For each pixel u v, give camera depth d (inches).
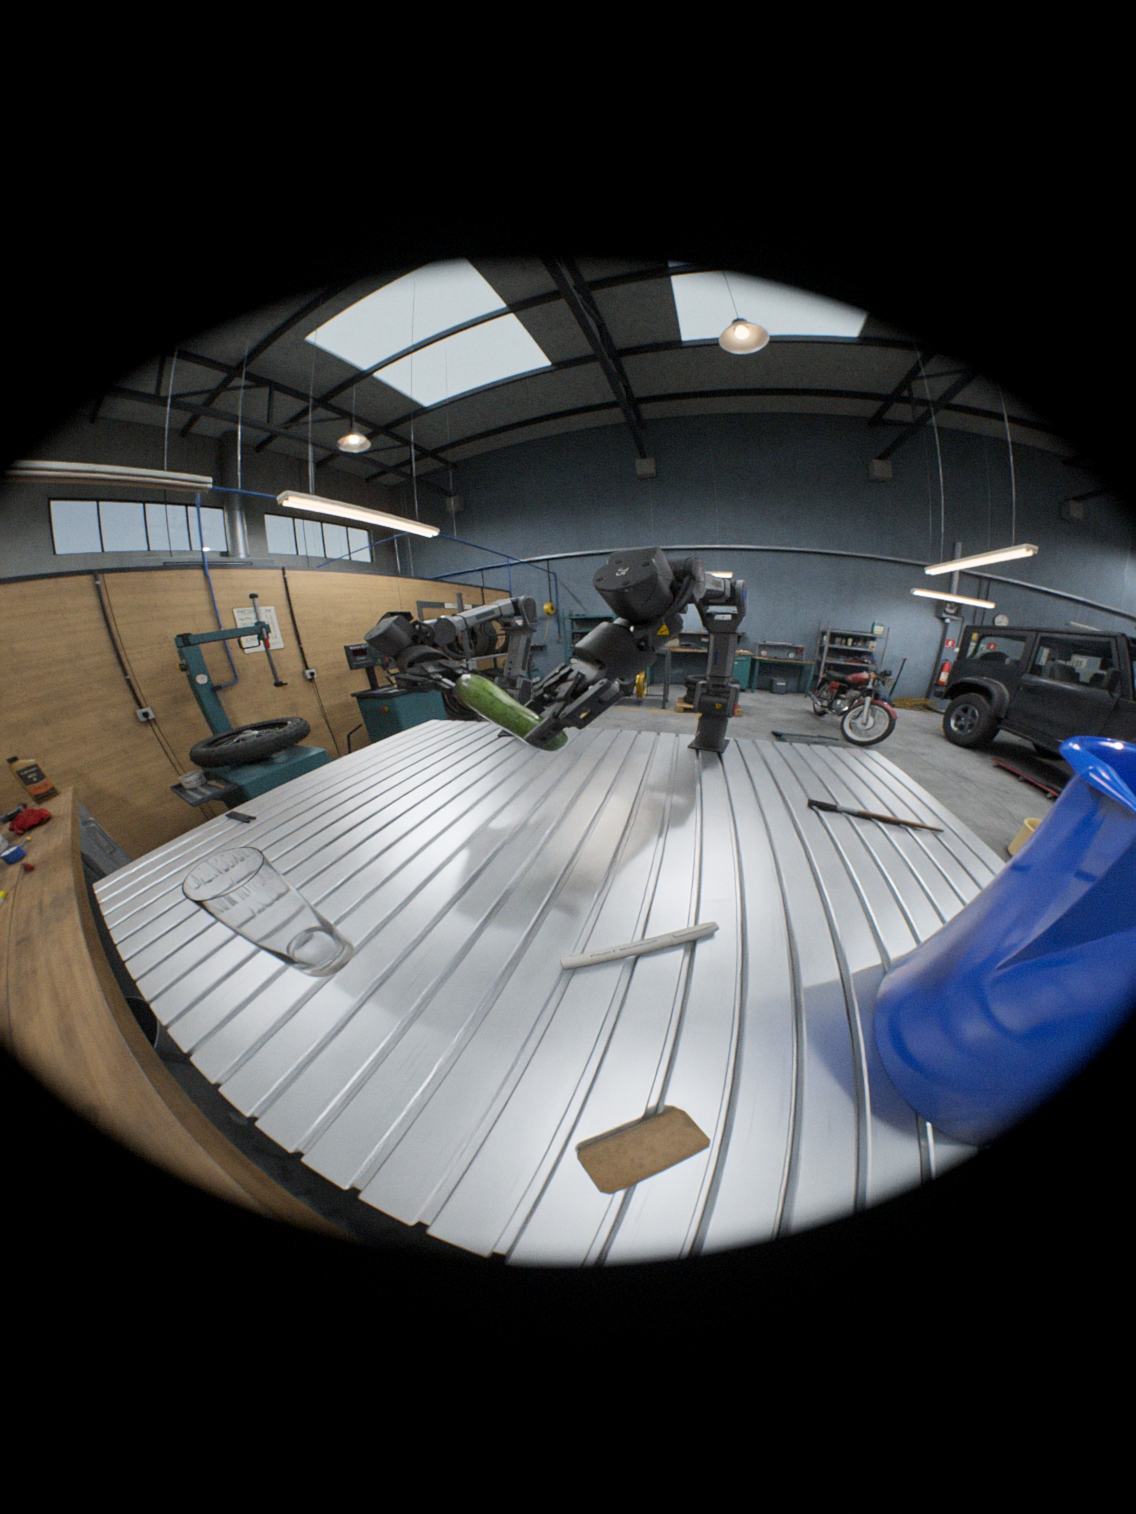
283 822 18.01
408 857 15.00
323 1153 2.44
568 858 14.73
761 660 194.27
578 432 147.74
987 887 4.59
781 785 20.12
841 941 8.42
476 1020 7.40
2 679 19.55
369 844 15.96
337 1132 3.12
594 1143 3.31
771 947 8.86
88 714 36.37
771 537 159.31
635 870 13.66
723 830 15.97
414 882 13.25
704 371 71.93
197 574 48.18
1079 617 81.44
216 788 45.63
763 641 203.59
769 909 10.57
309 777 24.88
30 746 26.32
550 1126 3.93
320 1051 5.64
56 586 22.88
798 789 19.41
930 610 141.04
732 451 128.64
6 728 21.74
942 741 106.94
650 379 84.88
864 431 84.70
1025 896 3.01
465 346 56.98
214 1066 3.94
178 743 56.08
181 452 68.73
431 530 90.86
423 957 9.40
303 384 60.09
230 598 58.16
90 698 36.17
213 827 17.14
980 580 110.85
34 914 6.68
